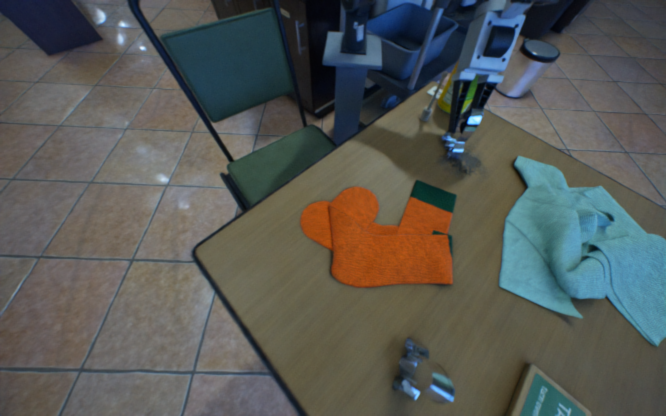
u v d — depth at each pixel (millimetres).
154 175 1257
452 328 308
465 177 437
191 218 1141
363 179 424
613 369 293
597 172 457
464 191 420
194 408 792
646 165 1454
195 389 817
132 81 1644
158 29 2012
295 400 265
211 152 1354
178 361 855
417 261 339
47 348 857
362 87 697
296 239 361
